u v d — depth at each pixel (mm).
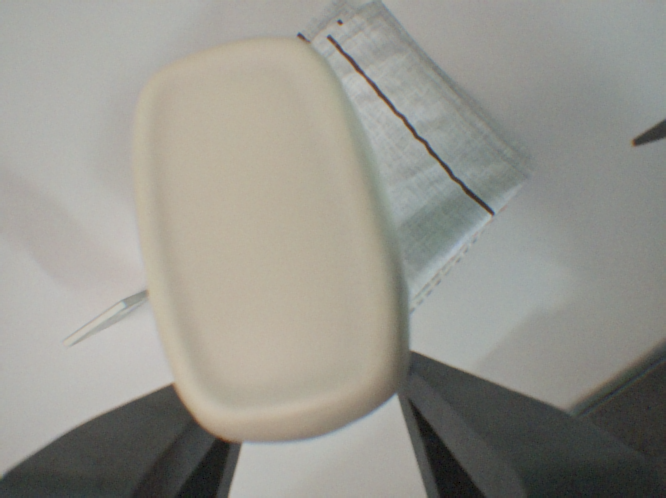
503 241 343
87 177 332
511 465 69
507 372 347
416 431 119
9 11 325
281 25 331
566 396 349
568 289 346
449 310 344
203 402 72
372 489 347
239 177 80
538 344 347
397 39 321
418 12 334
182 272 78
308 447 345
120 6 327
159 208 80
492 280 344
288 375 73
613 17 339
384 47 314
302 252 76
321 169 79
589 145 342
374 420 345
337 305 74
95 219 333
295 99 82
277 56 83
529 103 339
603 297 347
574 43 339
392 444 347
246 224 78
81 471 69
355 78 307
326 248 76
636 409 324
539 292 345
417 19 334
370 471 347
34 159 330
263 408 71
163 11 329
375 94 307
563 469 68
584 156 342
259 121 81
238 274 77
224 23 330
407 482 348
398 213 311
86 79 329
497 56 337
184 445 84
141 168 81
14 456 338
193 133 82
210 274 77
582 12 338
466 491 104
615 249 346
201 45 330
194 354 74
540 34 338
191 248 79
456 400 95
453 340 345
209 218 79
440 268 307
